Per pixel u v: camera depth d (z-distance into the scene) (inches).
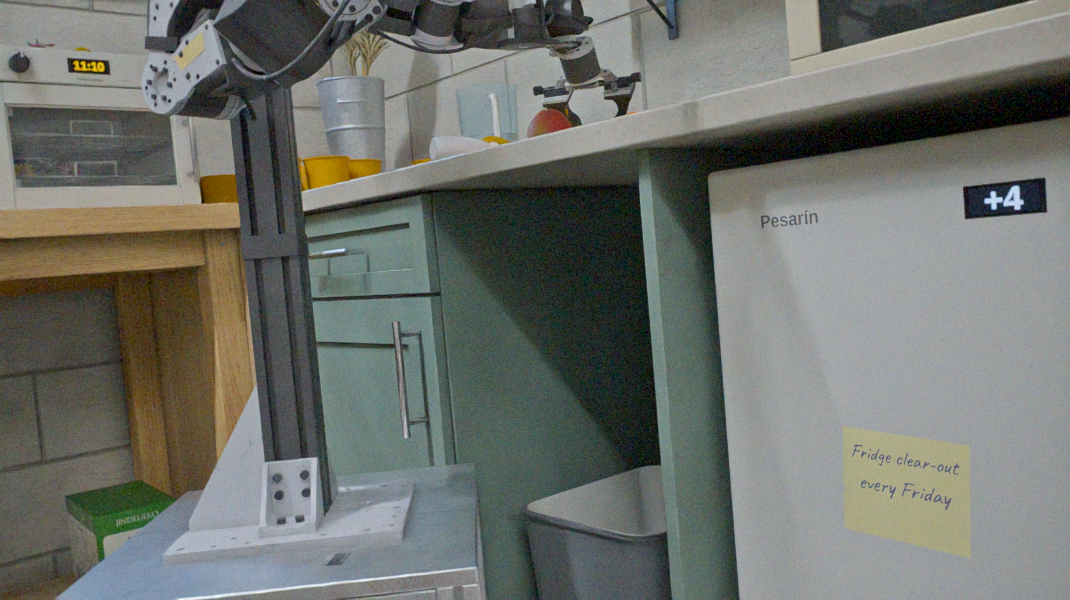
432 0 46.56
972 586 31.15
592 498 55.56
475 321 53.04
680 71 65.06
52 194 63.46
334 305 59.52
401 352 51.13
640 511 58.20
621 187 61.28
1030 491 29.41
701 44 63.44
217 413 66.18
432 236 51.26
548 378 56.67
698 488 40.18
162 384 81.69
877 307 32.77
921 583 32.54
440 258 51.51
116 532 67.12
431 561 34.76
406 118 91.80
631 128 37.42
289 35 32.28
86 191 64.90
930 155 30.79
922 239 31.28
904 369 32.23
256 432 40.38
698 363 40.34
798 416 35.72
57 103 63.78
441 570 33.64
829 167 33.66
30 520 77.78
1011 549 30.04
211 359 66.03
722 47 62.14
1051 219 28.15
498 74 80.28
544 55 75.58
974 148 29.68
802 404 35.53
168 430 81.68
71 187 64.40
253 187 40.27
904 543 32.88
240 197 39.88
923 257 31.32
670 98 65.98
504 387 54.36
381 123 83.36
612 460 60.22
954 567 31.56
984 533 30.66
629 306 61.56
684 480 39.57
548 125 52.03
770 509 37.16
